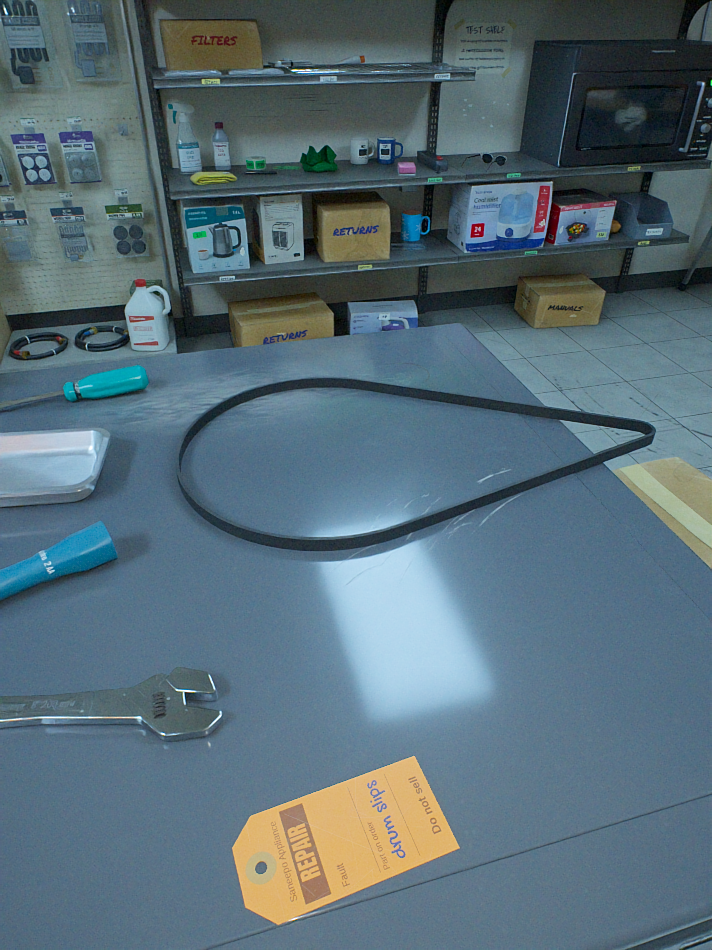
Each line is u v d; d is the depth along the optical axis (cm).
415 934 34.1
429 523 59.9
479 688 46.0
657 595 53.3
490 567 55.8
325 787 40.2
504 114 310.7
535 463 68.4
